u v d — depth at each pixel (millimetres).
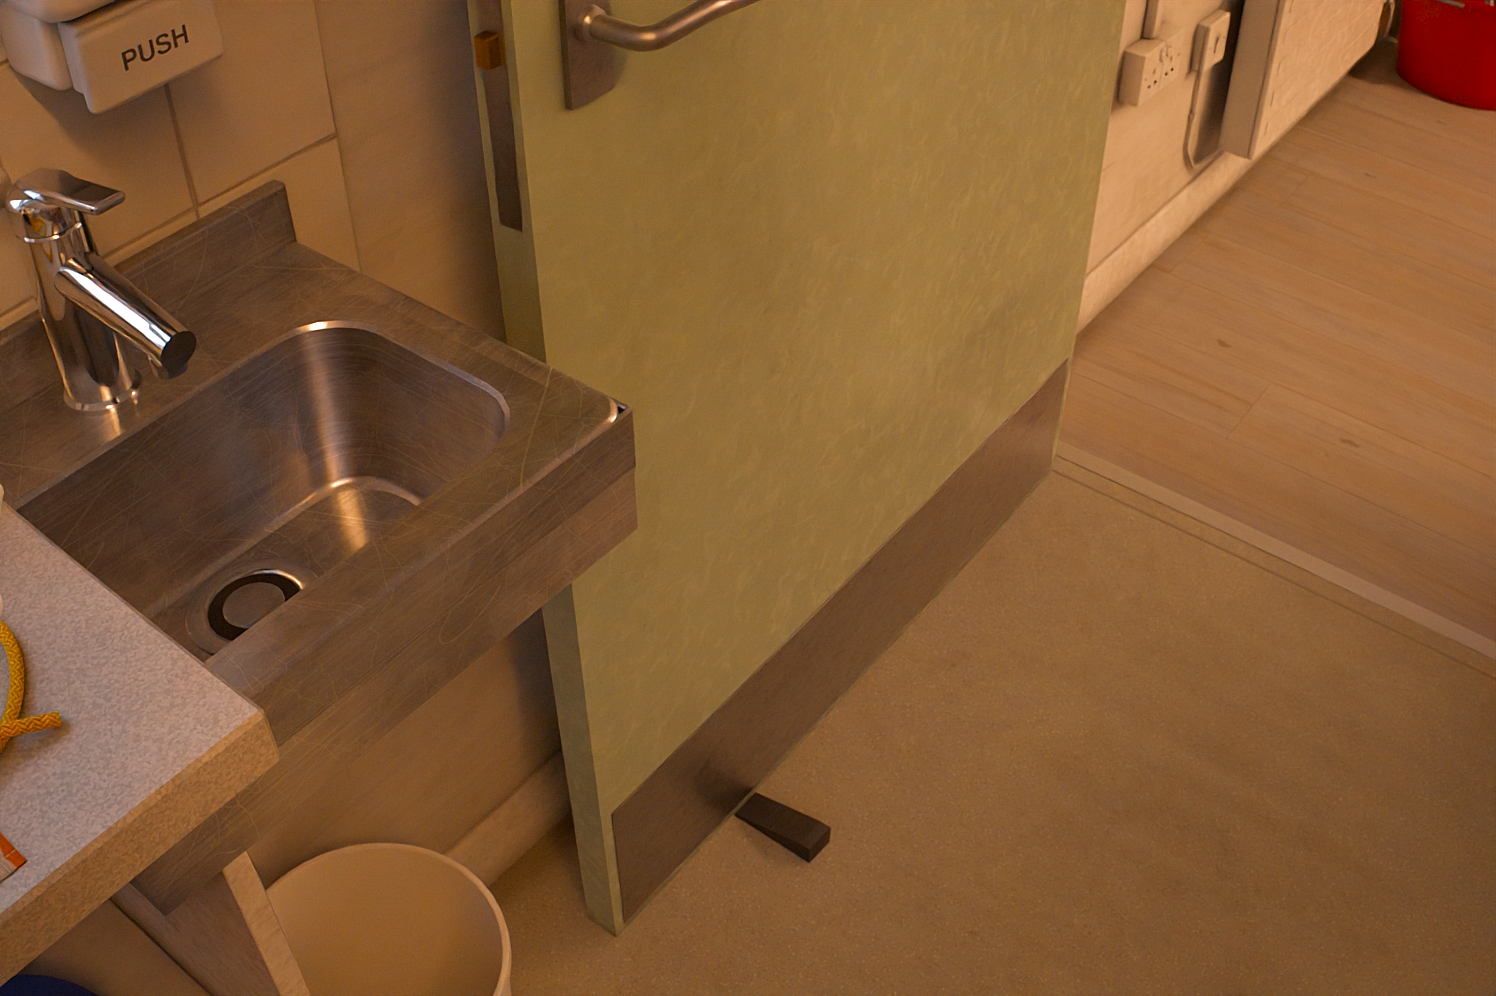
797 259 1312
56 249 807
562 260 1043
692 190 1137
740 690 1589
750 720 1644
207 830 735
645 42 924
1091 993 1553
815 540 1591
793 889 1656
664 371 1212
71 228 808
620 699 1382
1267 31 2415
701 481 1337
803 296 1349
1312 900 1634
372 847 1333
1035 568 2037
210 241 965
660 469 1271
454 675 858
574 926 1617
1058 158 1709
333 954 1398
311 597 769
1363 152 2951
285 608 763
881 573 1781
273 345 940
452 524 809
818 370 1434
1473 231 2730
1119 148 2294
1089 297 2421
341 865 1337
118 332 801
